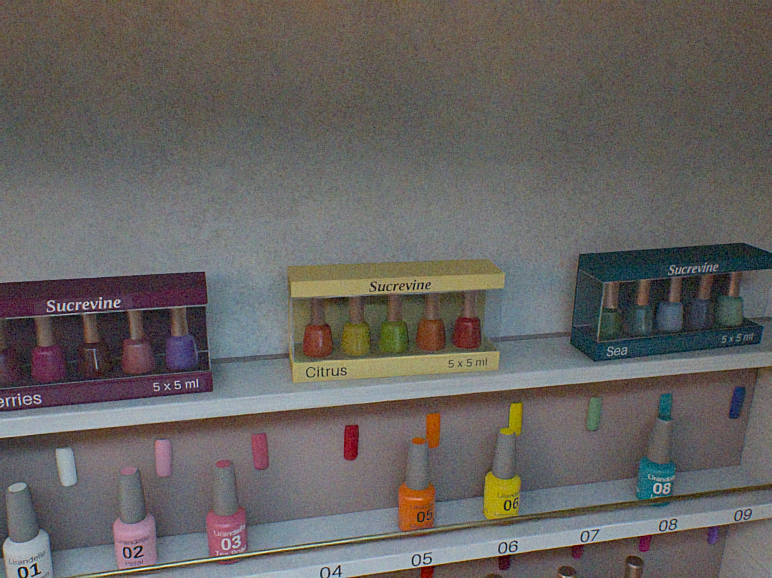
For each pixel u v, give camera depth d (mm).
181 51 520
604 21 581
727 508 672
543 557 723
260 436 610
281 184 565
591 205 629
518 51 574
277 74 539
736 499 686
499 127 589
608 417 688
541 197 616
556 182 615
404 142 576
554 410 672
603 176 623
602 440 695
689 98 618
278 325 600
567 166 613
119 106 522
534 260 633
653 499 652
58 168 526
